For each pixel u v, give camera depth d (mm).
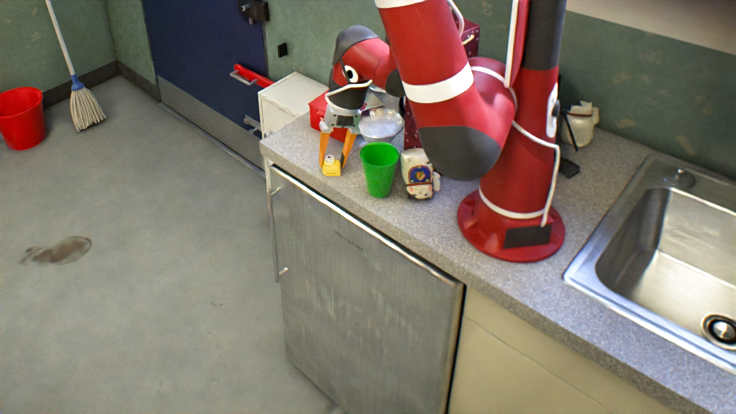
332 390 1673
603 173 1261
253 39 2459
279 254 1641
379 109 1432
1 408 1805
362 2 1905
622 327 923
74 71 3538
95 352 1976
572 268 1045
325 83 2187
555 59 976
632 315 936
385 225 1232
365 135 1346
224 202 2606
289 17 2224
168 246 2401
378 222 1247
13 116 2989
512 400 1151
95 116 3293
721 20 1117
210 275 2242
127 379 1873
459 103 875
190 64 2966
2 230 2572
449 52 861
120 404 1794
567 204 1195
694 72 1189
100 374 1897
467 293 1159
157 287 2213
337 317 1511
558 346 1014
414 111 922
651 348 879
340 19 2011
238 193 2649
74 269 2332
